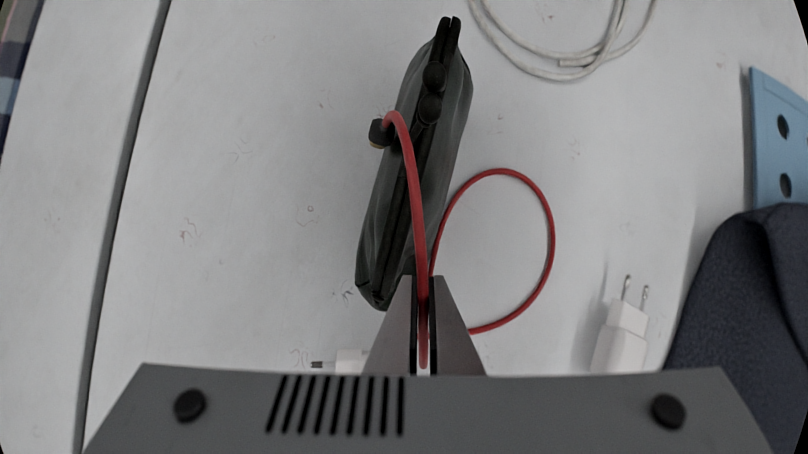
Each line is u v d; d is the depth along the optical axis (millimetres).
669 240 306
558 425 64
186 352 276
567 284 297
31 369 266
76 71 296
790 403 274
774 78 333
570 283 298
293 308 284
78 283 277
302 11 311
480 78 313
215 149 295
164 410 69
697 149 317
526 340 291
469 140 306
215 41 304
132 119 298
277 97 302
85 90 294
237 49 305
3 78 290
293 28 309
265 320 282
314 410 69
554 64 318
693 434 59
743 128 323
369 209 233
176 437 64
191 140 294
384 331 115
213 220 288
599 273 300
